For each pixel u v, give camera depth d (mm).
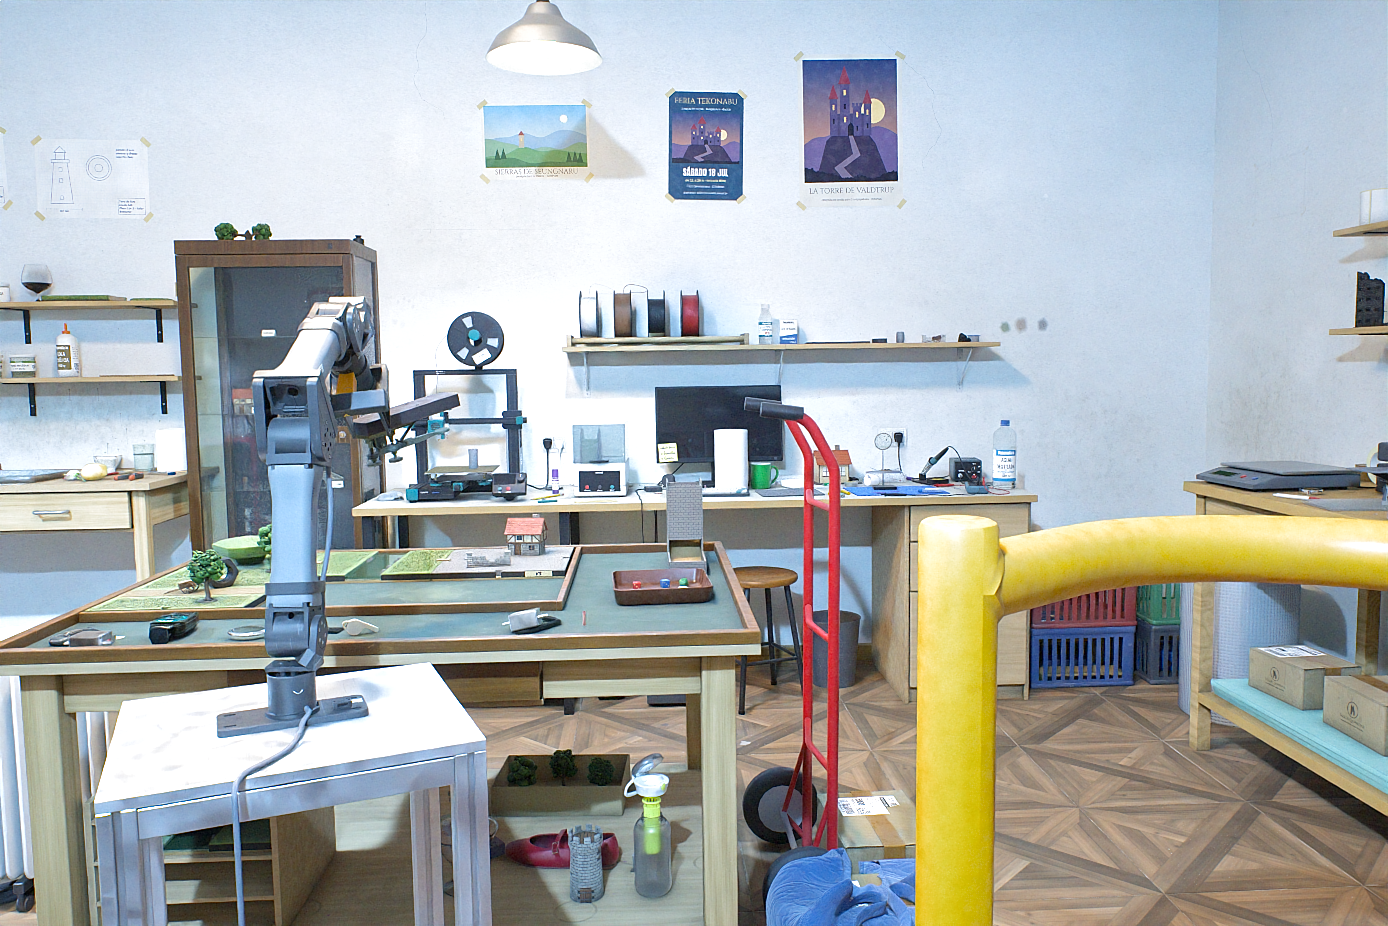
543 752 3364
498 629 1907
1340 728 2783
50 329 4070
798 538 4311
